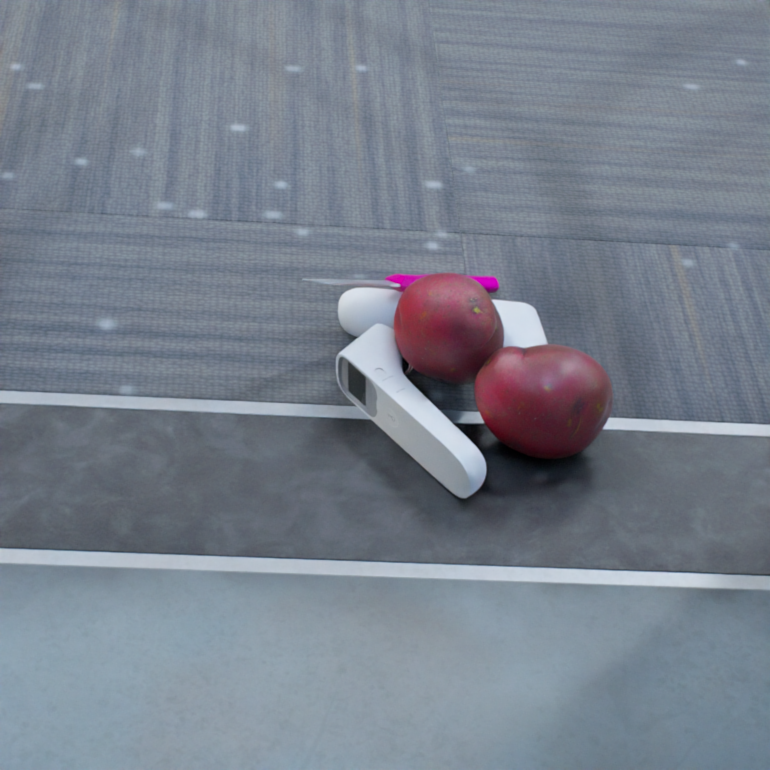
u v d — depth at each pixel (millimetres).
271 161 1345
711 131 1442
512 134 1409
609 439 1137
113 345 1160
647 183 1373
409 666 974
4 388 1117
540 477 1103
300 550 1034
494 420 1085
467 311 1078
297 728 934
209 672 957
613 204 1346
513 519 1071
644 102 1467
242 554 1027
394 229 1293
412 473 1094
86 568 1007
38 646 959
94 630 972
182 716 933
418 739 936
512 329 1159
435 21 1539
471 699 961
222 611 992
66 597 988
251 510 1055
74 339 1161
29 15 1478
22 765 899
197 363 1154
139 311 1190
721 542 1074
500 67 1488
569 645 998
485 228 1305
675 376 1193
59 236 1246
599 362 1196
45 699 932
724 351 1219
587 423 1079
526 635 1000
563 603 1022
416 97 1438
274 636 981
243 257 1248
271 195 1310
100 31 1470
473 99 1444
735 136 1440
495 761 930
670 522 1083
